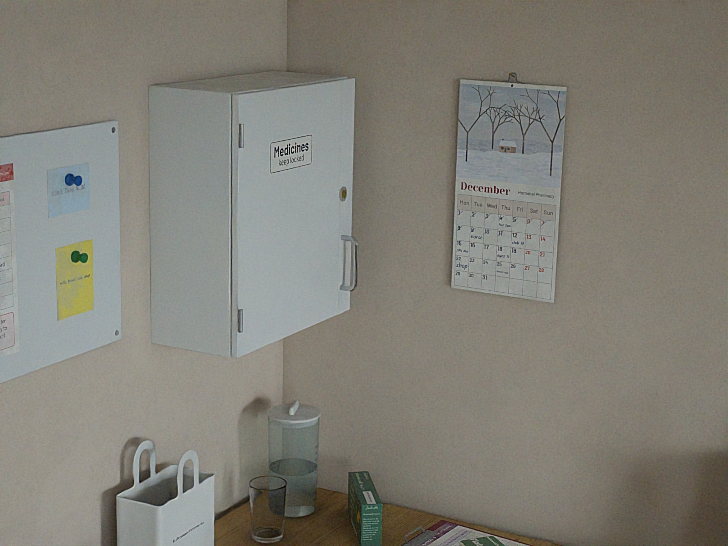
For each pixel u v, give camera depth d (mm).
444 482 2765
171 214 2402
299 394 2894
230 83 2448
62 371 2274
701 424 2483
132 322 2423
